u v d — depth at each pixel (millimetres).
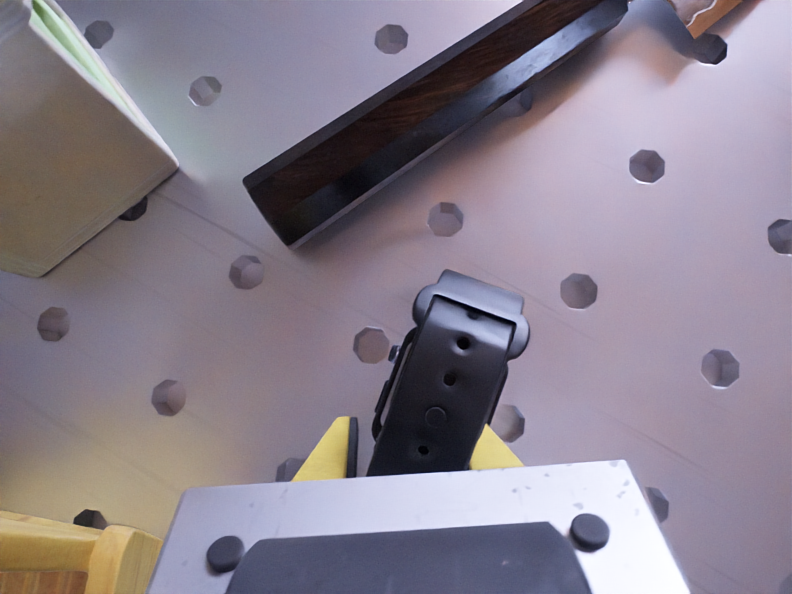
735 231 195
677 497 183
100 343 204
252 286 216
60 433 200
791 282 191
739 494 182
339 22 217
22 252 191
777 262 192
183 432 197
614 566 87
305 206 181
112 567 158
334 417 195
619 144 202
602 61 208
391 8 217
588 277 197
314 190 180
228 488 106
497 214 202
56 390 203
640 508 96
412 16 216
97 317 206
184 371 201
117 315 206
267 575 68
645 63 206
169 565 93
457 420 128
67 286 209
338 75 214
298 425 195
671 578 85
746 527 180
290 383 197
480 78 186
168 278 206
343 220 205
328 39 217
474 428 128
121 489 196
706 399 187
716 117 202
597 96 206
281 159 185
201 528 99
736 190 197
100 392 202
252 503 103
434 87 185
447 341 132
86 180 184
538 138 205
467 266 199
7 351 206
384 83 212
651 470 185
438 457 130
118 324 205
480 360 130
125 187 200
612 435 187
